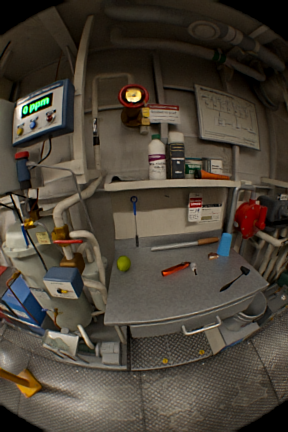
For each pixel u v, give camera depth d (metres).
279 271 0.749
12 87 0.414
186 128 0.746
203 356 0.645
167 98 0.663
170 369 0.594
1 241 0.924
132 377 0.547
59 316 0.624
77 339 0.611
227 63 0.346
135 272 0.532
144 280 0.486
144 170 0.835
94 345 0.669
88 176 0.475
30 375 0.324
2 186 0.299
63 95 0.250
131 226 0.665
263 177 0.883
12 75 0.289
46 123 0.275
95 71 0.522
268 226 0.683
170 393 0.392
